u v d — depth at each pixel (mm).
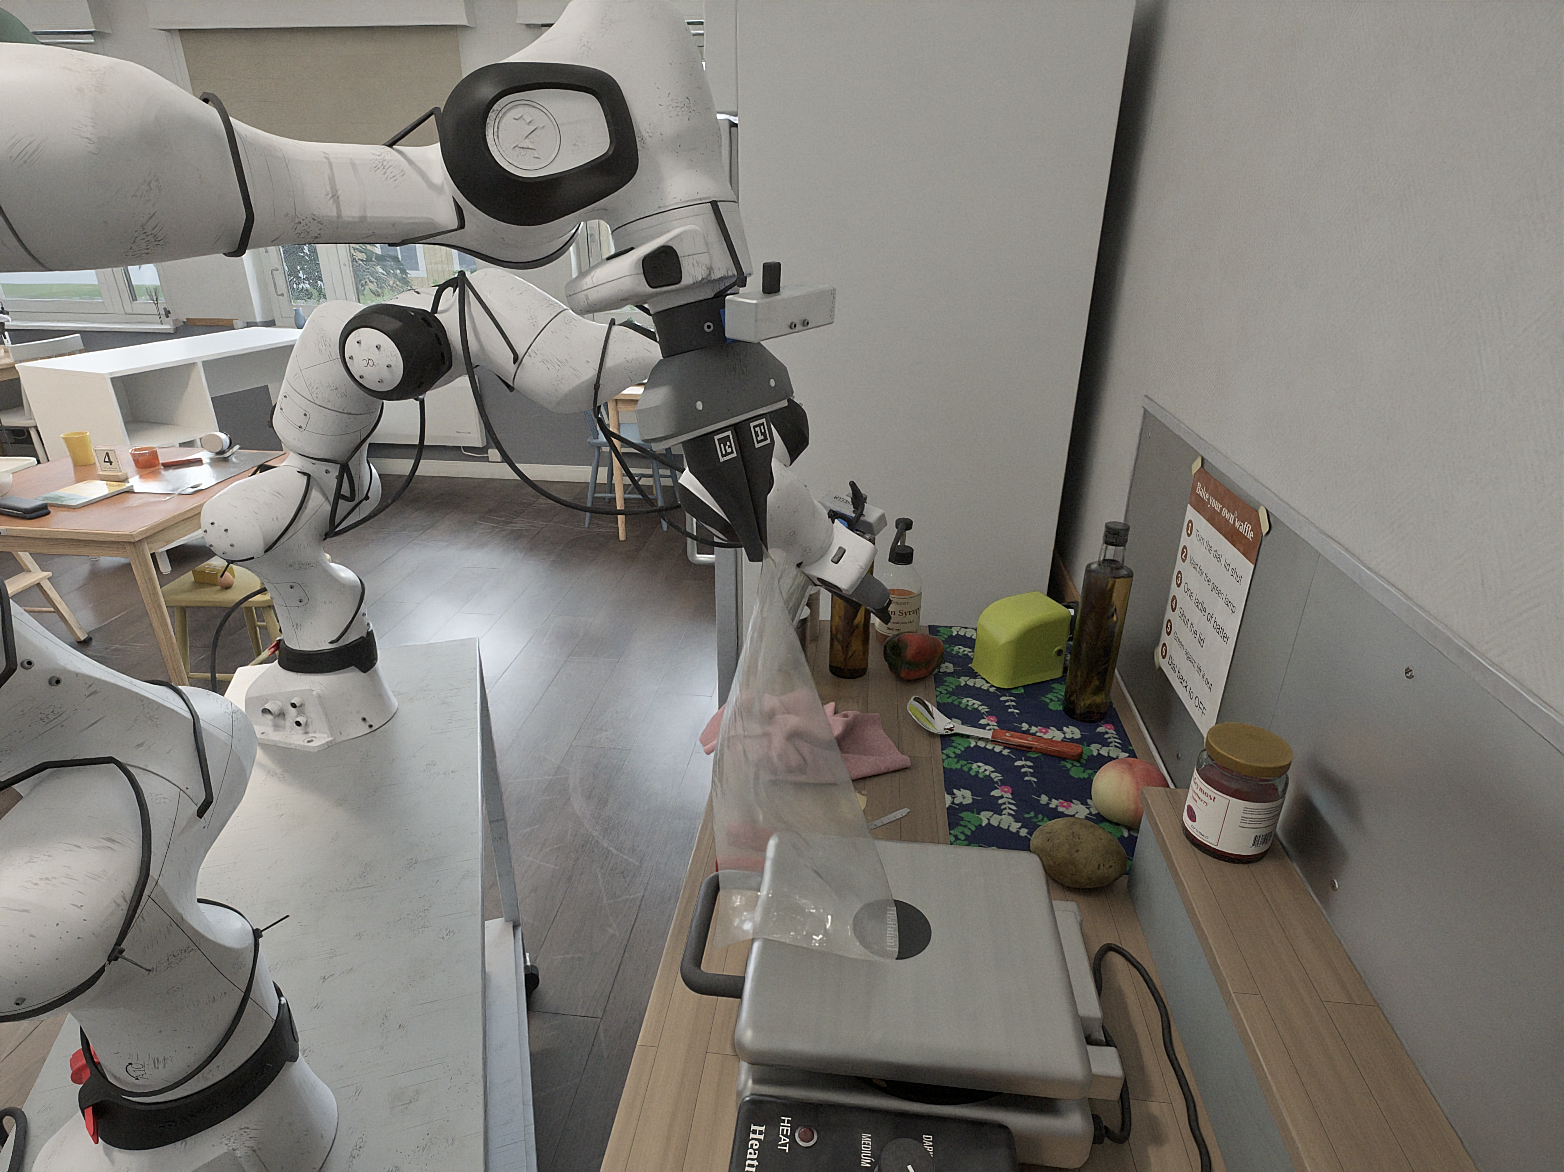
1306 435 810
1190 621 1056
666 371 569
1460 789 574
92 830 508
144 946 521
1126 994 808
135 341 5140
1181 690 1074
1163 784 988
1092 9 1284
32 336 5203
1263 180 930
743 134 1406
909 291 1475
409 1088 766
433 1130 731
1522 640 532
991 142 1370
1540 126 540
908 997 660
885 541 1666
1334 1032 625
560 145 503
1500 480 558
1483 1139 537
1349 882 695
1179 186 1194
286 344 4272
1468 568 583
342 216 577
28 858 481
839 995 661
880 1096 649
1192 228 1136
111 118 439
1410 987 614
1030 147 1366
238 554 1068
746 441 623
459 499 4863
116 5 4402
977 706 1258
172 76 4510
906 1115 628
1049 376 1505
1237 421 964
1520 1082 511
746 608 1760
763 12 1333
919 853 803
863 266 1467
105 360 3751
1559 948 488
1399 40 695
